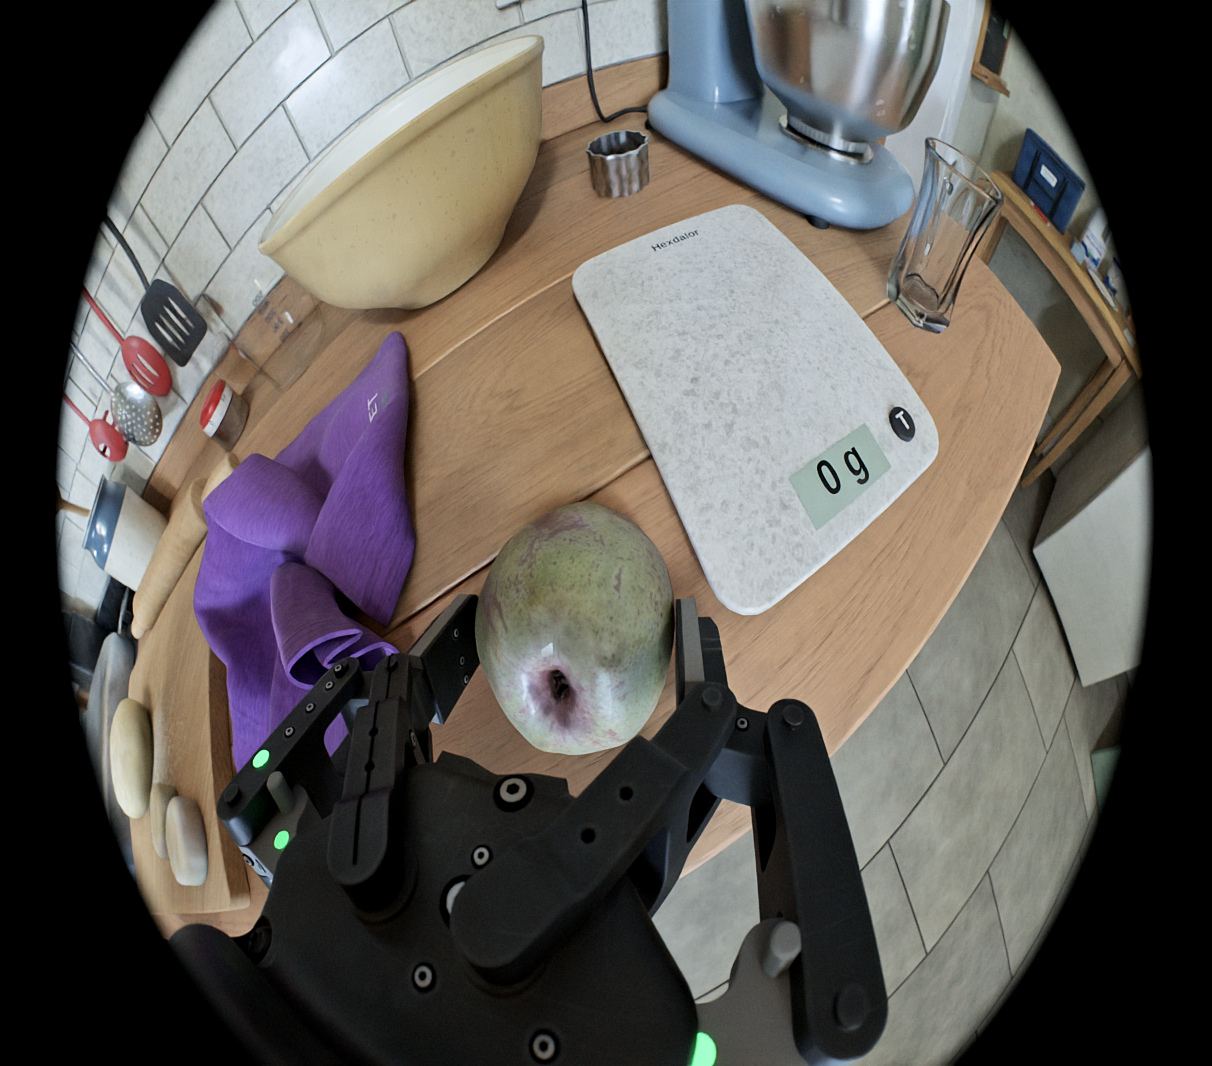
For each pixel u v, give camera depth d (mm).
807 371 173
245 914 111
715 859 779
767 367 178
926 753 724
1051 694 587
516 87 171
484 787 60
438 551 192
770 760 60
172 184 139
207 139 148
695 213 272
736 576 143
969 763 657
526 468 201
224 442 293
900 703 805
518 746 149
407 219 176
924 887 568
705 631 105
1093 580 452
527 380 226
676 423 174
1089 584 472
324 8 153
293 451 255
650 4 304
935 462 158
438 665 103
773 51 185
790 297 195
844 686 133
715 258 217
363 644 140
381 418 190
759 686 141
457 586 186
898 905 578
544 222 303
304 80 195
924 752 728
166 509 337
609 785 54
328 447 232
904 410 152
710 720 70
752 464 159
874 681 130
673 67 313
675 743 66
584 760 143
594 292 221
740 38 252
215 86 120
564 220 298
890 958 514
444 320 272
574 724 102
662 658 107
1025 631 716
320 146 255
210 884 101
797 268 204
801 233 246
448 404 233
